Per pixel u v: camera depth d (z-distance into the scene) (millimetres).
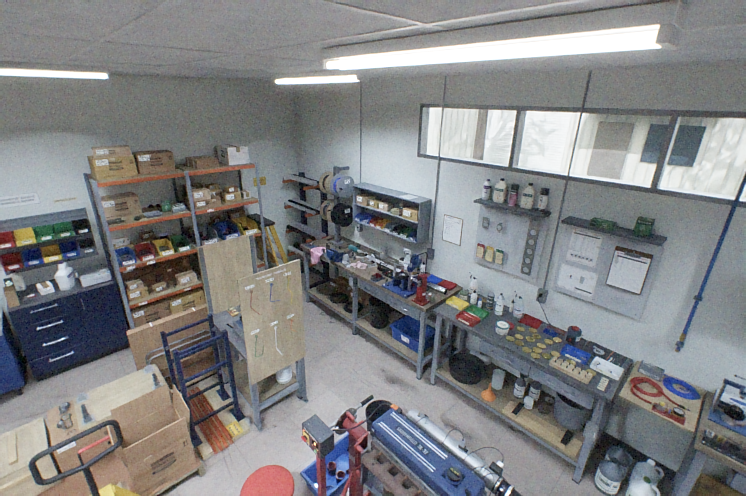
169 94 4240
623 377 2659
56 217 3818
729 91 2122
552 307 3219
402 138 4014
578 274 2951
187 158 4372
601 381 2599
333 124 4823
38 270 3848
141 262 4011
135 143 4139
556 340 3025
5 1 854
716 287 2374
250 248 3607
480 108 3267
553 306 3210
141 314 4213
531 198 3050
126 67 2914
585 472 2897
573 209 2898
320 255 4618
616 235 2573
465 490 1627
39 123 3547
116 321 4040
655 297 2635
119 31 1218
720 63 2029
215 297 3490
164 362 3546
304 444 3100
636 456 2993
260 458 2976
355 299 4353
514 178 3192
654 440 2868
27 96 3440
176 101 4309
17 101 3404
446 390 3693
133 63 2527
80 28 1195
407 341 3982
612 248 2728
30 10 944
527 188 3058
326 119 4905
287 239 5955
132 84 3972
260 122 5095
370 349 4279
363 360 4098
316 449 1985
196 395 3336
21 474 2434
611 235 2712
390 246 4577
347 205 4715
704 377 2535
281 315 3052
